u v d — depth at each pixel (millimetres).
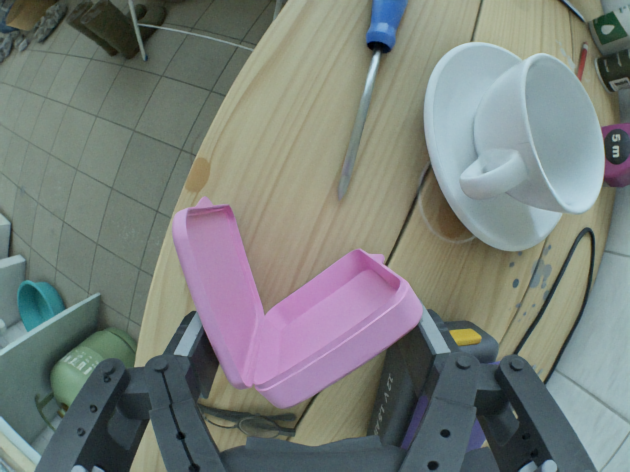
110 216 950
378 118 160
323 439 188
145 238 978
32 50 728
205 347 90
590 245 193
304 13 145
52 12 651
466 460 97
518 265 183
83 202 926
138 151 930
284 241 164
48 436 516
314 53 151
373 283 144
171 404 53
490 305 185
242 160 156
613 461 70
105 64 845
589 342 181
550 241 184
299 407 181
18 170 844
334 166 161
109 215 949
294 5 144
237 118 152
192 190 156
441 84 139
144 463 181
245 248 163
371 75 144
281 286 168
